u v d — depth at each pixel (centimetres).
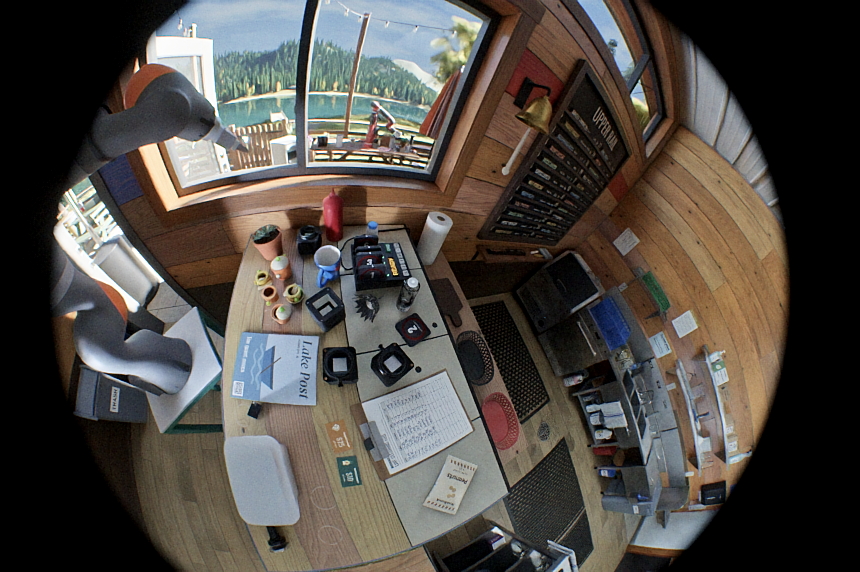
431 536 25.7
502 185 89.9
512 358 188.6
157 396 23.4
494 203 100.7
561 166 82.4
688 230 66.4
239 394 33.6
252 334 44.0
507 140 66.1
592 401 161.7
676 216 75.8
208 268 64.6
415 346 59.5
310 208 69.2
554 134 63.2
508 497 99.5
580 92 41.1
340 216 66.9
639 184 105.1
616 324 127.2
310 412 39.3
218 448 64.9
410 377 53.3
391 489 33.0
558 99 46.5
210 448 61.2
